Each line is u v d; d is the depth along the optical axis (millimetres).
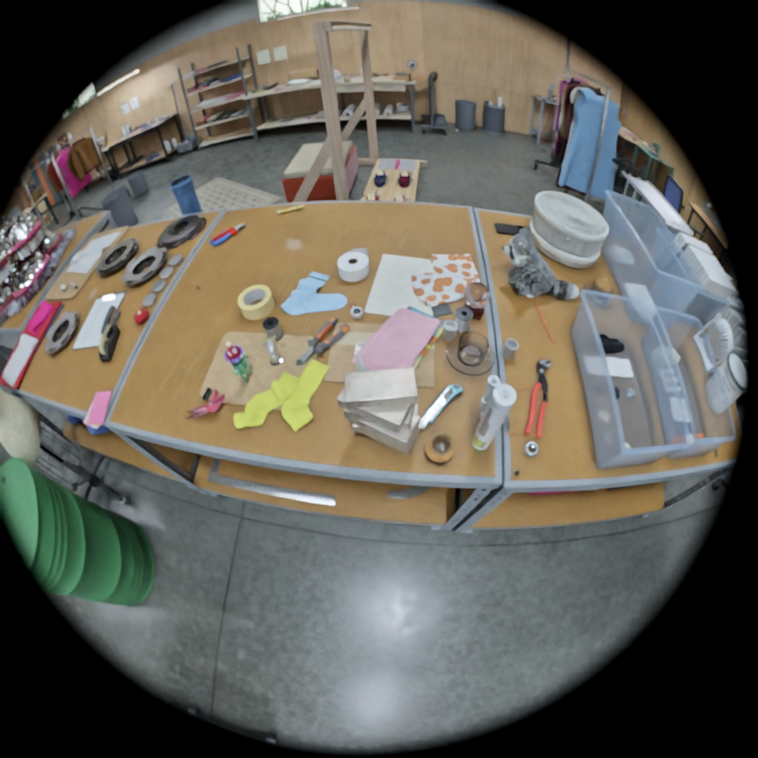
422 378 965
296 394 964
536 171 3609
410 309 1108
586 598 1193
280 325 1121
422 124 4691
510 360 979
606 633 1025
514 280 1123
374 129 3287
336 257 1292
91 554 1015
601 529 1396
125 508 1663
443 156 3814
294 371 1013
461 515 1146
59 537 851
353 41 3638
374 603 1367
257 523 1626
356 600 1381
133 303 1285
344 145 3115
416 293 1150
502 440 857
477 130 4535
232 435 914
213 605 1362
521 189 3287
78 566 907
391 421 719
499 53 3365
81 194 5609
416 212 1440
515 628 1192
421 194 3220
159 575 1438
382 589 1405
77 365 1124
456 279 1133
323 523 1615
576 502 1297
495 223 1357
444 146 4038
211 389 984
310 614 1347
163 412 969
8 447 932
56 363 1149
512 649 1124
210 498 1708
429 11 2955
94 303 1336
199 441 909
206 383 1014
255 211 1569
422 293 1148
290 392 968
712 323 846
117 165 5474
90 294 1393
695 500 1297
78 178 3452
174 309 1224
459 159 3755
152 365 1078
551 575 1320
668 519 1300
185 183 1619
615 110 1644
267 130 5157
